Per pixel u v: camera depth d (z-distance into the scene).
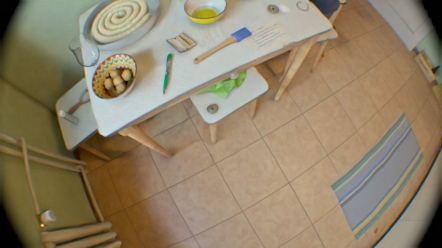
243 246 1.088
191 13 0.643
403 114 1.337
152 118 1.338
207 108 0.868
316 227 1.109
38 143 0.835
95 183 1.197
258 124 1.323
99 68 0.532
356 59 1.501
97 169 1.228
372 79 1.443
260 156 1.260
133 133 0.676
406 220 0.885
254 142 1.288
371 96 1.391
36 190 0.662
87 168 1.227
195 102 0.884
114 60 0.550
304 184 1.200
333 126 1.315
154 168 1.238
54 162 0.865
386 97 1.391
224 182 1.213
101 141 1.289
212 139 1.200
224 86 0.902
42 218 0.496
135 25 0.610
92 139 1.293
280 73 1.439
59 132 1.118
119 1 0.662
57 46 0.769
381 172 1.193
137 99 0.563
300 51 0.840
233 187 1.204
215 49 0.601
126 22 0.617
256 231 1.117
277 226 1.123
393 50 1.572
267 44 0.619
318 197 1.171
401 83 1.443
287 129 1.311
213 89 0.892
